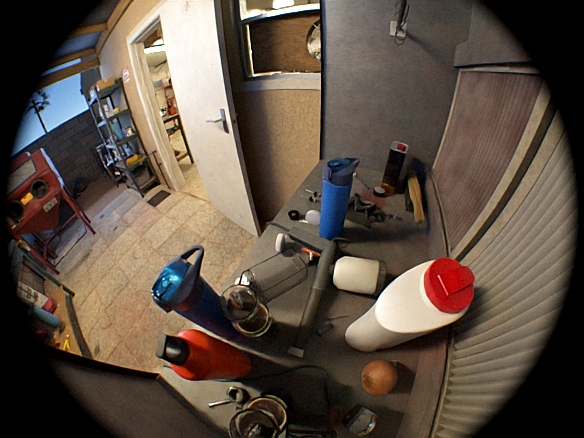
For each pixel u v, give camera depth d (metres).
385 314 0.204
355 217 0.610
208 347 0.180
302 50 0.750
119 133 1.614
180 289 0.194
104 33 0.818
